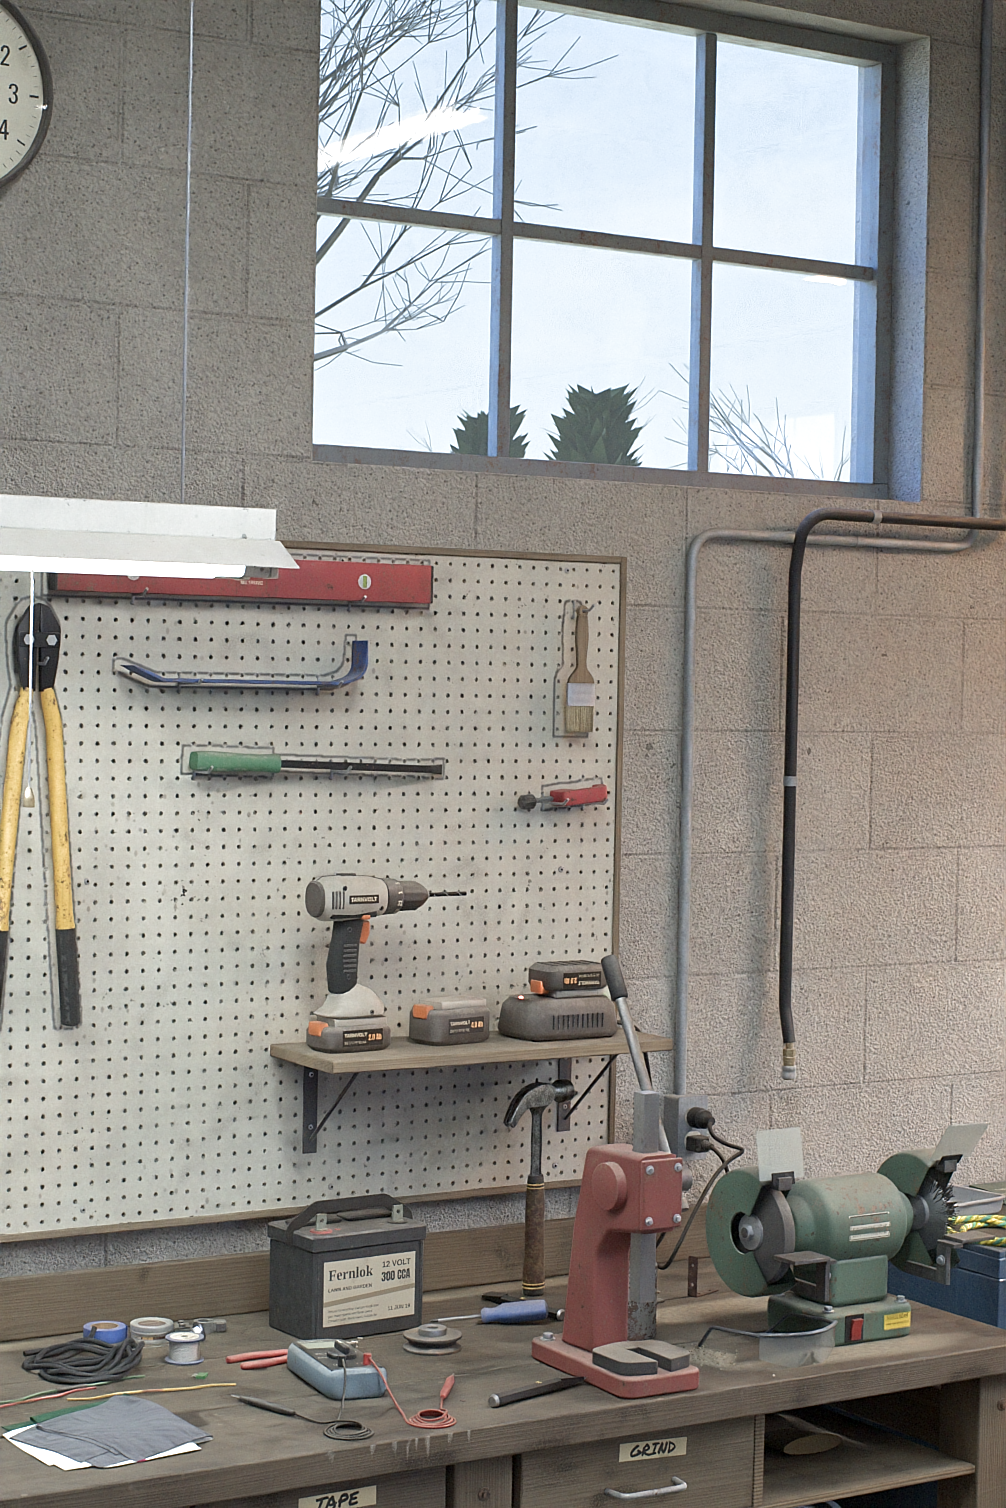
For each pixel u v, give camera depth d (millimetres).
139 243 3866
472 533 4185
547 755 4242
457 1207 4215
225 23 3924
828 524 4557
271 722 3981
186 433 3918
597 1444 3533
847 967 4618
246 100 3948
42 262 3788
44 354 3795
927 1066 4722
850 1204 3863
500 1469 3453
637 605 4356
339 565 3999
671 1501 3602
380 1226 3875
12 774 3735
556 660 4244
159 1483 3161
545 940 4253
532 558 4209
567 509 4275
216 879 3942
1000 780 4788
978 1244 4227
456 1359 3732
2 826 3736
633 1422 3525
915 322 4677
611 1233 3632
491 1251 4199
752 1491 3684
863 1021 4642
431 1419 3396
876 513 4531
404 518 4117
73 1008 3793
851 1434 4048
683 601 4405
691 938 4437
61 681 3801
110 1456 3210
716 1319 3996
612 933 4320
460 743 4186
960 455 4709
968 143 4693
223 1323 3854
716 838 4457
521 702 4213
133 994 3878
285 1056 3954
